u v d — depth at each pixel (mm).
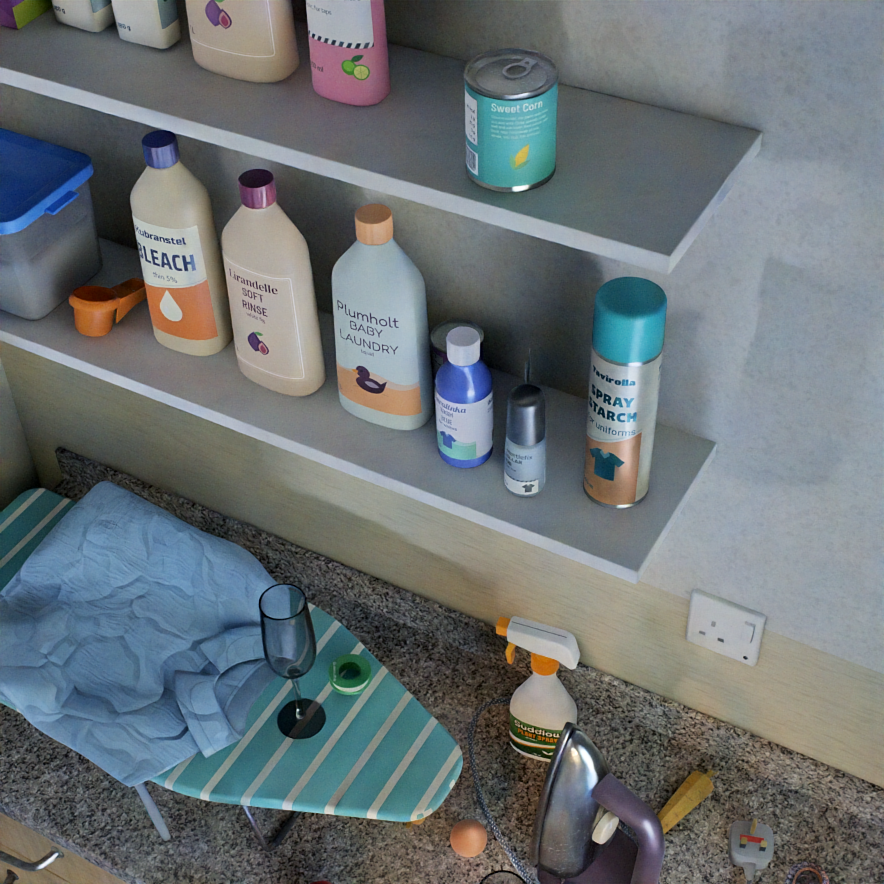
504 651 1847
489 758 1768
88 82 1307
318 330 1483
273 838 1700
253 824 1652
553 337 1467
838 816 1686
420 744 1651
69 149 1625
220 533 2029
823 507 1422
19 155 1625
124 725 1654
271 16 1244
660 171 1155
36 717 1653
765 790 1716
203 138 1254
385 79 1245
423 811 1588
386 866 1666
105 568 1820
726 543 1526
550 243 1390
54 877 1905
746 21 1138
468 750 1772
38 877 1942
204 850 1693
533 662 1650
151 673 1724
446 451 1420
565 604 1739
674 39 1182
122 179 1667
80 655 1735
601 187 1142
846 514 1412
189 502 2034
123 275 1696
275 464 1872
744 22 1140
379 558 1884
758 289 1296
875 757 1620
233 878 1664
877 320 1251
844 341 1283
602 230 1099
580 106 1235
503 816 1707
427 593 1878
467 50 1297
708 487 1487
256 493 1939
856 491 1387
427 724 1670
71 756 1799
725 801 1708
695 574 1583
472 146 1135
